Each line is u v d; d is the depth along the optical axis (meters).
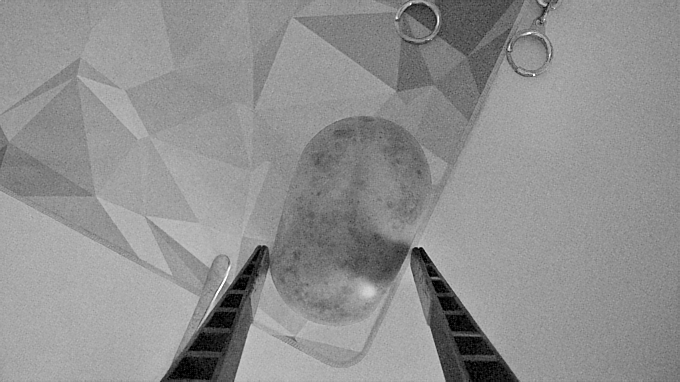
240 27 0.223
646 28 0.212
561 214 0.203
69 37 0.228
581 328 0.195
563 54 0.213
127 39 0.226
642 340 0.193
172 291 0.209
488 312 0.199
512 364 0.195
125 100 0.221
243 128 0.215
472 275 0.202
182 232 0.210
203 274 0.206
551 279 0.199
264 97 0.217
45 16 0.230
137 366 0.205
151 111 0.219
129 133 0.218
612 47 0.212
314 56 0.218
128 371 0.205
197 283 0.206
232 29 0.223
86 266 0.214
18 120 0.223
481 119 0.211
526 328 0.197
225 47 0.222
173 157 0.215
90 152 0.218
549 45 0.210
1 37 0.230
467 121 0.209
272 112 0.215
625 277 0.197
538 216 0.203
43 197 0.217
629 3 0.215
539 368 0.194
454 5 0.217
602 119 0.208
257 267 0.146
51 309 0.212
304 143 0.212
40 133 0.221
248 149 0.213
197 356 0.104
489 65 0.212
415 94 0.212
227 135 0.215
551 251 0.201
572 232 0.201
